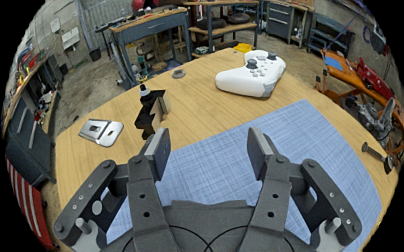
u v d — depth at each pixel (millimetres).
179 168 192
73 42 2546
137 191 56
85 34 2870
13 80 780
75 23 2448
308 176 67
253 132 108
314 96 266
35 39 1588
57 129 1501
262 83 237
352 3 1004
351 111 779
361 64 749
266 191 55
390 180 104
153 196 54
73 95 2007
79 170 194
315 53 2380
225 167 188
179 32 2126
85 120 270
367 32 1132
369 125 599
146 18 1069
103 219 60
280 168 73
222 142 213
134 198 53
